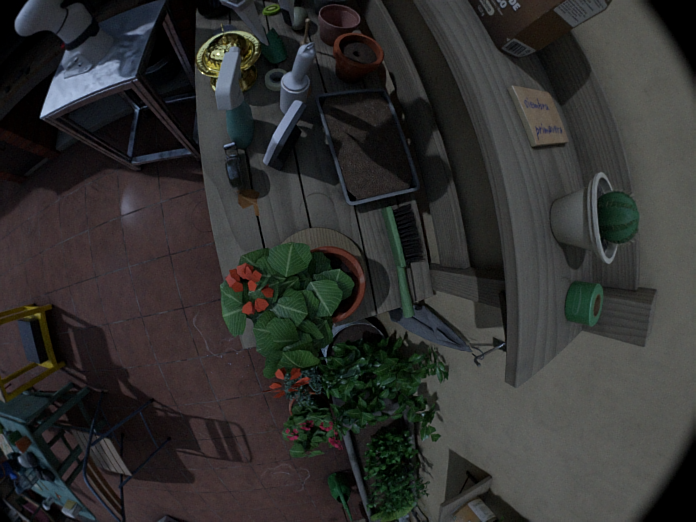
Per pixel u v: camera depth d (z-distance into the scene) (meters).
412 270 0.574
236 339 1.344
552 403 0.295
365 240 0.552
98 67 0.422
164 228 1.253
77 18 0.223
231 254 0.506
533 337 0.178
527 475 0.317
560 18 0.084
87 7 0.372
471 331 0.556
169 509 1.248
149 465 1.233
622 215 0.099
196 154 1.170
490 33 0.160
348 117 0.495
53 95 0.386
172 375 1.279
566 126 0.186
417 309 0.712
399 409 0.763
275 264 0.336
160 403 1.263
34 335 0.861
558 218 0.163
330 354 1.137
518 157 0.168
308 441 1.049
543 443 0.296
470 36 0.159
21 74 0.317
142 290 1.238
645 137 0.095
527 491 0.299
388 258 0.562
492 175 0.176
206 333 1.313
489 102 0.161
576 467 0.191
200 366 1.310
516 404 0.396
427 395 0.856
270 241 0.518
